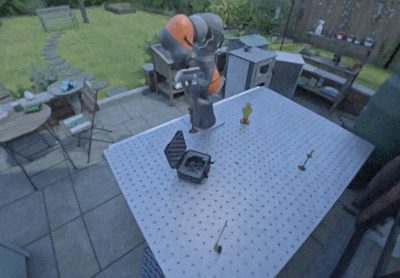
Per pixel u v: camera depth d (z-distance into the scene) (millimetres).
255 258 879
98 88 3803
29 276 1339
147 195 1118
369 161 1787
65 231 1620
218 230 980
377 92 1612
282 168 1309
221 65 4364
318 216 1045
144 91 3497
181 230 972
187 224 997
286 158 1382
